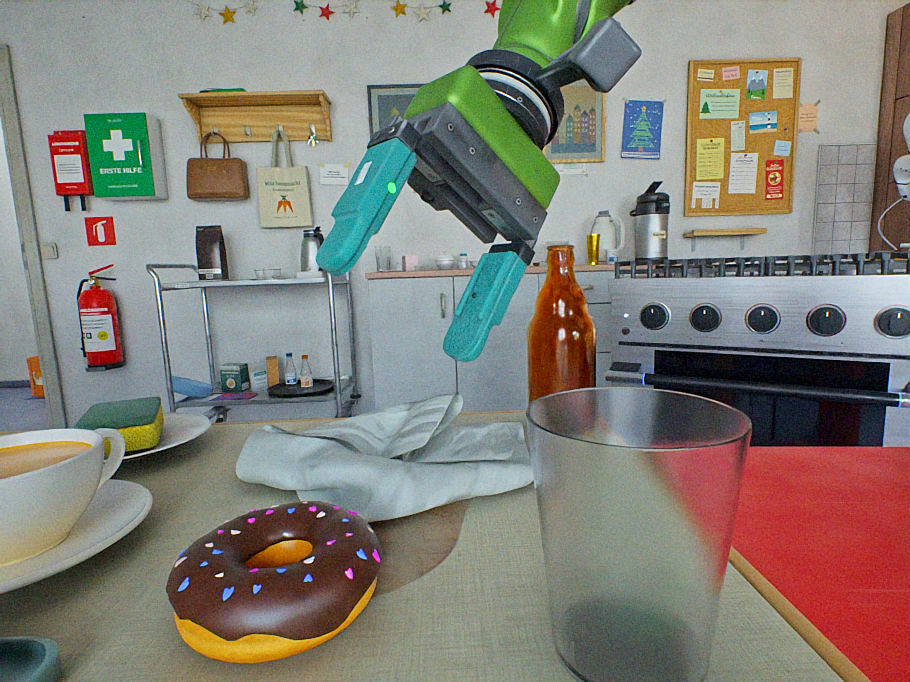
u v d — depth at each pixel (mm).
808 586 329
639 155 2778
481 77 279
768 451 556
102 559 309
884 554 361
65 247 2766
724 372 1341
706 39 2704
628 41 235
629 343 1462
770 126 2768
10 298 4277
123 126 2551
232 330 2859
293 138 2700
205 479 424
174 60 2642
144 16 2607
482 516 346
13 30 2599
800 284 1222
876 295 1157
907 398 1094
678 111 2755
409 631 239
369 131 2723
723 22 2694
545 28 311
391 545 314
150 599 270
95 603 268
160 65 2644
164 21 2613
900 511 419
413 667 218
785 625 235
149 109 2674
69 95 2652
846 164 2817
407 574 284
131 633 244
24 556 295
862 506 429
